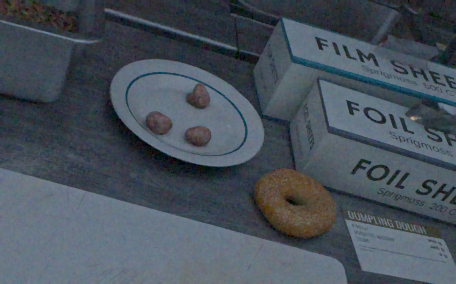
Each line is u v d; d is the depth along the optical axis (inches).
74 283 21.02
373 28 45.63
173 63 30.75
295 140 30.27
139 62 29.93
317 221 26.10
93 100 28.45
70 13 29.11
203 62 33.26
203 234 24.29
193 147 27.91
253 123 29.58
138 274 22.08
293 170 27.60
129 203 24.18
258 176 28.47
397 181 28.71
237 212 26.50
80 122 27.21
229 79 32.94
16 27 23.32
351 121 27.86
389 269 26.94
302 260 25.00
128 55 31.59
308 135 28.95
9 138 25.29
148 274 22.21
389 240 28.20
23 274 20.65
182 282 22.44
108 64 30.59
